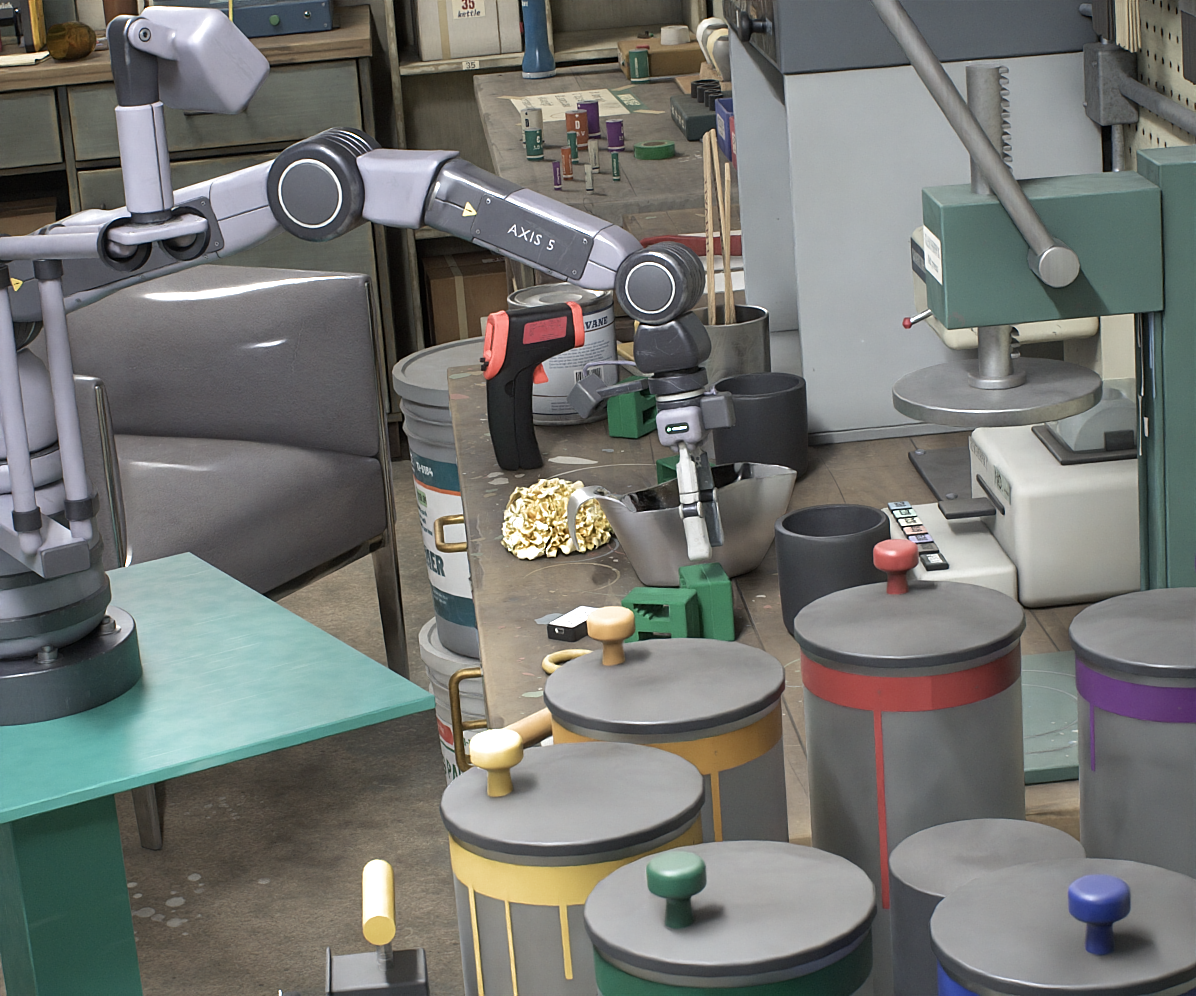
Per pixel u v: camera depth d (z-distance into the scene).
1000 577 2.253
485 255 6.552
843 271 2.723
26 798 2.271
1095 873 1.262
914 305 2.738
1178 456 1.955
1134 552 2.255
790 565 2.216
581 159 4.407
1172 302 1.924
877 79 2.673
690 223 3.861
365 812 4.331
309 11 6.041
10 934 2.578
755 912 1.249
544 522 2.494
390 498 4.673
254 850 4.222
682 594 2.215
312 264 6.042
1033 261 1.882
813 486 2.640
